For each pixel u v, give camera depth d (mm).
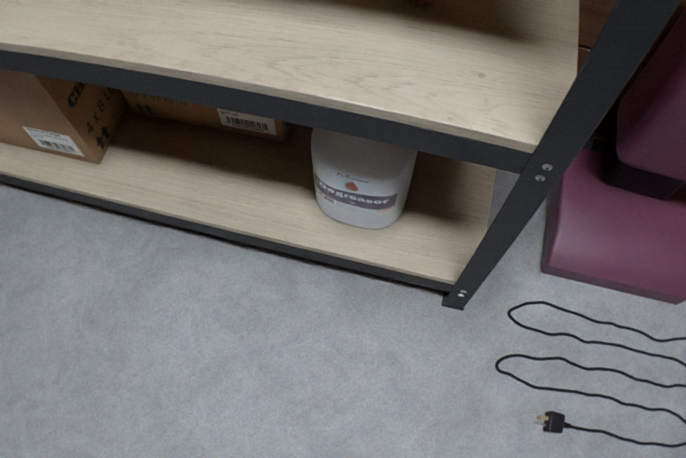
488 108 524
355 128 563
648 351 978
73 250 1054
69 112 844
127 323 999
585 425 928
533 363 973
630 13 337
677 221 989
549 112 523
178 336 991
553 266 996
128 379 960
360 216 885
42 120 863
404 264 908
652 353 971
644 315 1004
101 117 943
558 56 550
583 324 999
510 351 982
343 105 532
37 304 1011
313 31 559
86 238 1064
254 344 987
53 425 924
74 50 554
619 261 979
